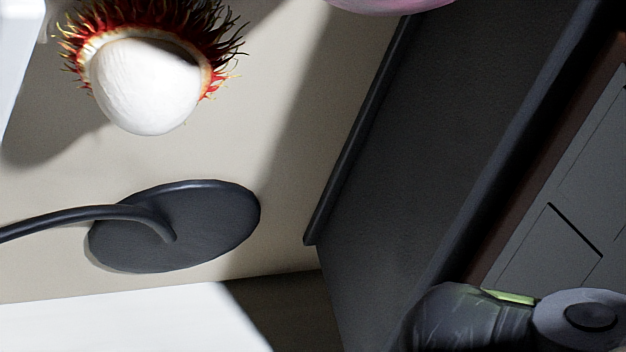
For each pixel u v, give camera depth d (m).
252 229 0.598
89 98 0.509
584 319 0.202
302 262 0.638
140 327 0.617
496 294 0.209
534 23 0.444
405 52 0.529
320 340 0.633
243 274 0.633
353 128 0.563
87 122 0.519
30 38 0.418
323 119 0.556
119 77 0.450
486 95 0.474
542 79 0.445
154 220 0.558
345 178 0.584
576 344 0.198
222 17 0.494
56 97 0.504
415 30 0.520
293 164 0.575
